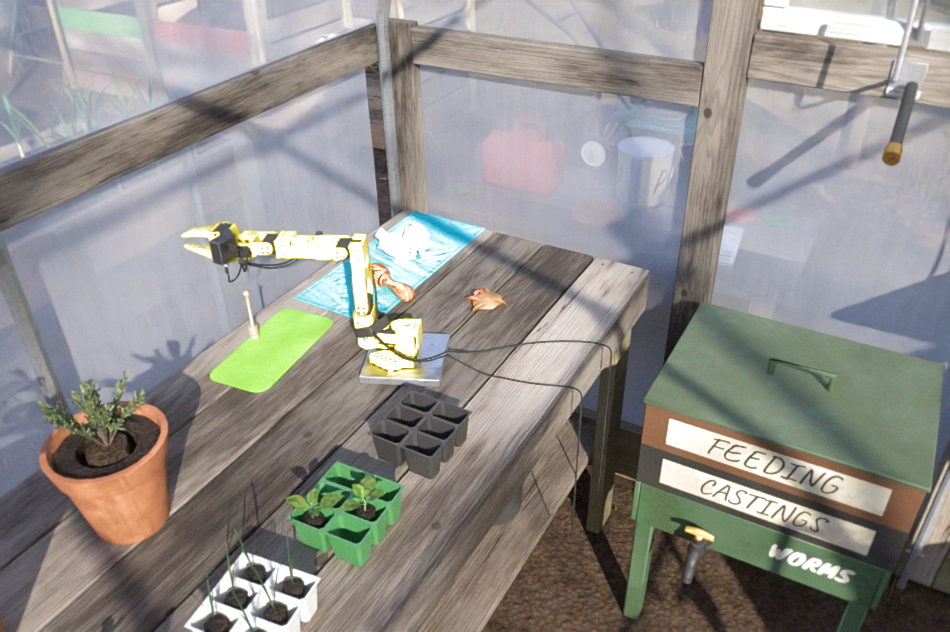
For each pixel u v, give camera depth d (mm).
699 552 1638
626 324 1764
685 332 1765
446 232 1989
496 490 1305
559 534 2199
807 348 1707
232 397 1461
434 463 1261
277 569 1064
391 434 1321
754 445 1502
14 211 1281
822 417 1519
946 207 3835
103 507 1105
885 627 1925
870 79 1506
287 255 1406
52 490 1268
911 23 1303
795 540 1566
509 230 2300
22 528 1201
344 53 1910
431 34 1944
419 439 1292
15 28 6048
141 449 1129
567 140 4635
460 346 1584
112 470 1094
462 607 1655
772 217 2197
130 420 1182
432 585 1171
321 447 1346
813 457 1449
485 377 1500
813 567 1576
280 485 1273
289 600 1022
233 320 3122
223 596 1055
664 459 1633
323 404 1440
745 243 2084
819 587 1594
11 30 6185
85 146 1365
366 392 1467
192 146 3353
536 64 1844
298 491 1261
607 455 2024
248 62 4730
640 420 2589
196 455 1333
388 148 2143
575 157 4421
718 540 1669
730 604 1995
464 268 1840
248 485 1274
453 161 4421
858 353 1688
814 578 1589
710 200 1795
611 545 2162
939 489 1823
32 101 5493
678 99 1716
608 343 1673
